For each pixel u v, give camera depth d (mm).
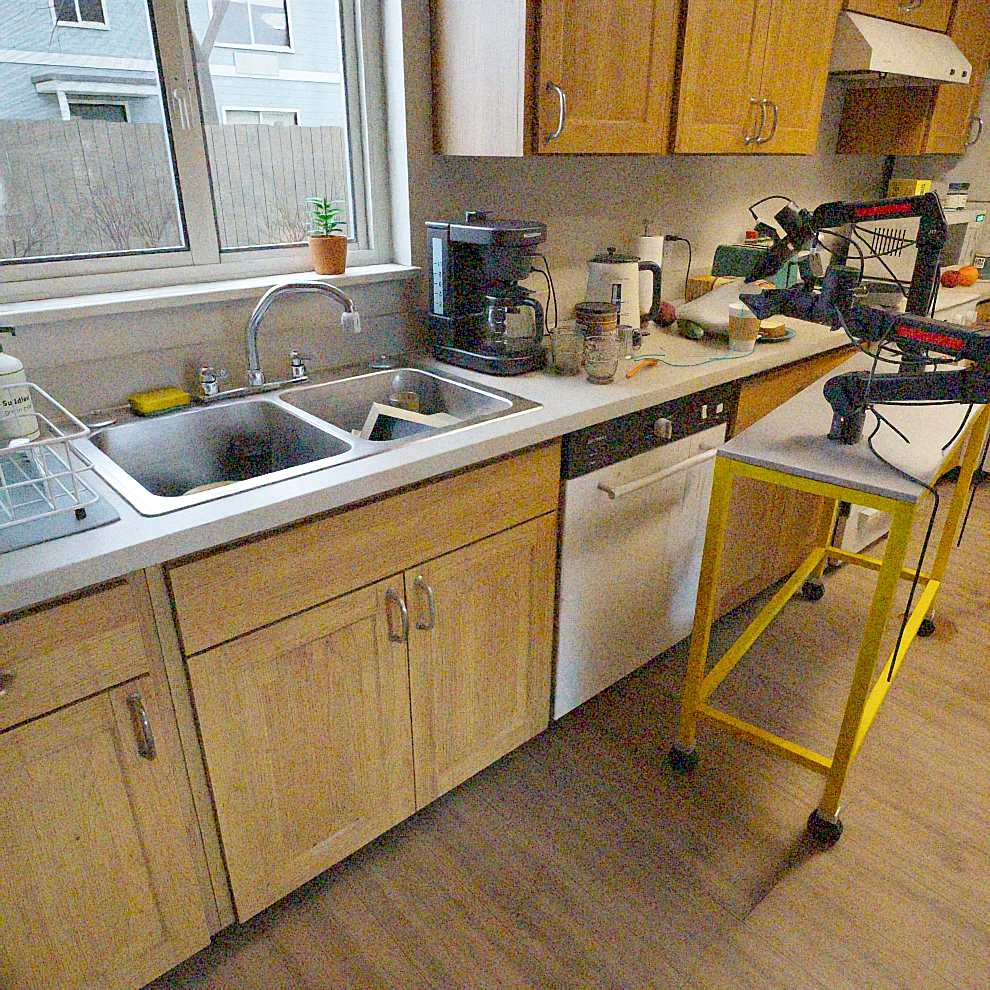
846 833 1726
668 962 1450
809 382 2208
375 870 1628
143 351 1541
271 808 1356
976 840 1711
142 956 1269
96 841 1141
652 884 1603
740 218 2775
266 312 1565
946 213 2932
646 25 1728
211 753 1227
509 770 1892
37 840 1078
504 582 1581
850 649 2359
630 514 1820
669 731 2022
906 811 1784
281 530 1193
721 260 2493
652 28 1744
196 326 1603
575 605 1789
